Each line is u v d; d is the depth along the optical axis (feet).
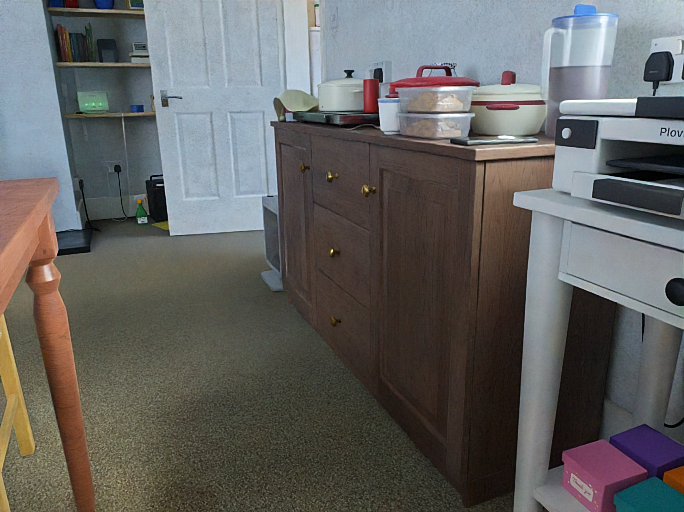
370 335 5.031
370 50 7.384
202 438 4.792
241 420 5.049
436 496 4.054
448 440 3.913
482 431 3.788
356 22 7.679
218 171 11.594
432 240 3.775
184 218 11.719
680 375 3.685
